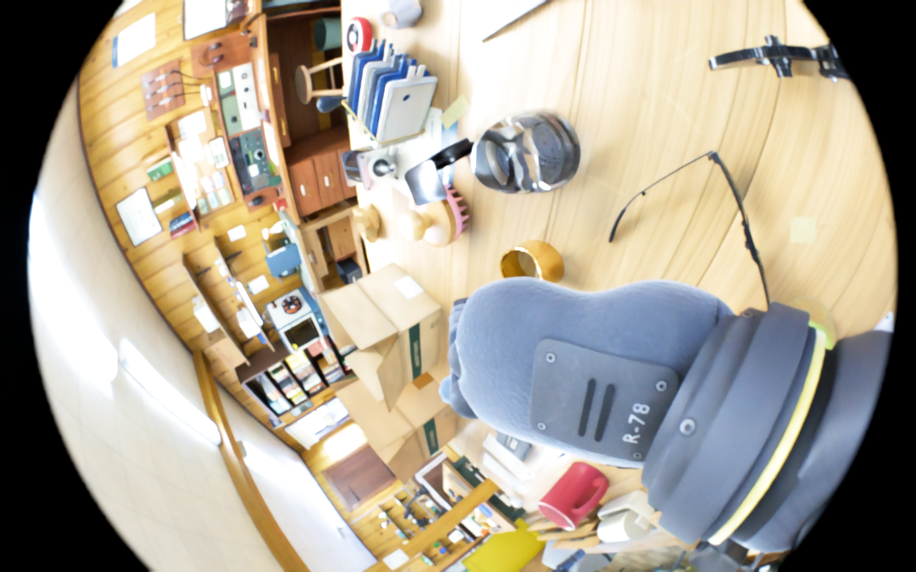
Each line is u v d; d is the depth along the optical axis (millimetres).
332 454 4760
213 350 2418
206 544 751
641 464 72
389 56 291
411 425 663
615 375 70
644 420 65
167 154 1439
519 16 200
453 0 239
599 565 1181
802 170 107
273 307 2773
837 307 105
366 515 3998
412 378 639
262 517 1492
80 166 835
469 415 116
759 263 142
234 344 2585
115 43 619
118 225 1411
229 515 1221
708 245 187
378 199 549
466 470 2212
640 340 68
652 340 66
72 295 619
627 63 171
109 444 542
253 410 3444
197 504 976
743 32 95
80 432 354
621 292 78
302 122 2242
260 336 2844
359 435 5116
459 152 287
